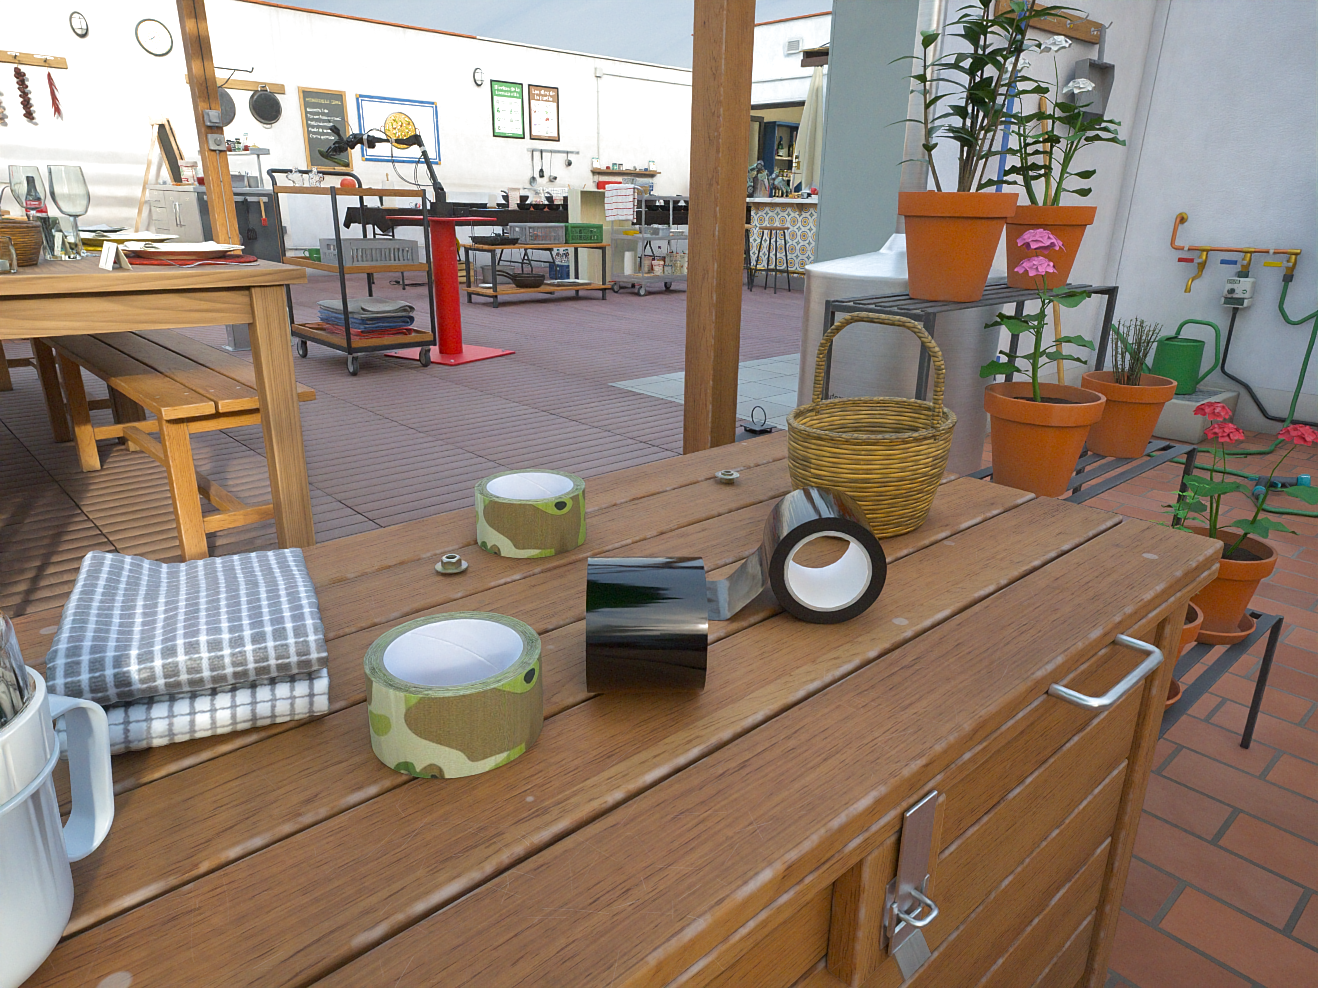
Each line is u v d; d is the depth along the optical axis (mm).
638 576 566
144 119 8383
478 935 402
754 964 506
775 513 734
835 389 1966
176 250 1959
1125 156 3935
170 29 8353
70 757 435
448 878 435
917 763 532
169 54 8393
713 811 485
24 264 1816
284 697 544
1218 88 3662
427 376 4622
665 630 551
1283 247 3610
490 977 381
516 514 802
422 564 798
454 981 379
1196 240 3824
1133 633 761
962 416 1942
